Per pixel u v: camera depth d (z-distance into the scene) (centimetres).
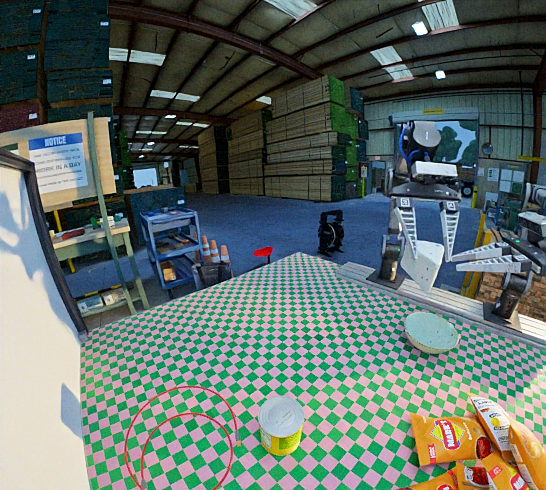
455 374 35.5
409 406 32.2
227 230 487.2
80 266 315.8
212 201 1163.6
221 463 26.7
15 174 33.1
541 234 18.1
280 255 317.8
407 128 38.3
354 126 837.1
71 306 53.6
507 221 341.1
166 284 201.5
